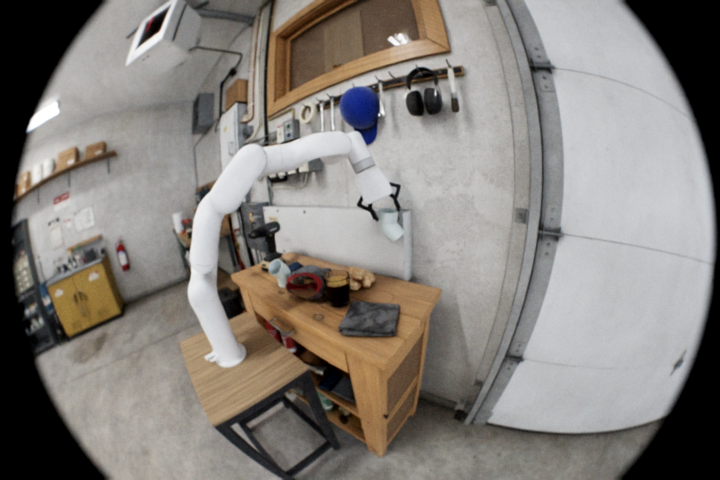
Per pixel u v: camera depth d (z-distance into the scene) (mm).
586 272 457
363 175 698
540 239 548
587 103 320
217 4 752
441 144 717
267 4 963
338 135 583
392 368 596
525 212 601
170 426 654
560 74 341
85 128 899
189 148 2666
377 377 523
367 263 964
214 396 431
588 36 185
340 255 1052
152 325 1658
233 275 973
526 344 635
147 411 660
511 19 327
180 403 879
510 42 423
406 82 645
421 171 794
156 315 1861
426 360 1021
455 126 665
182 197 2734
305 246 1203
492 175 642
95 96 684
